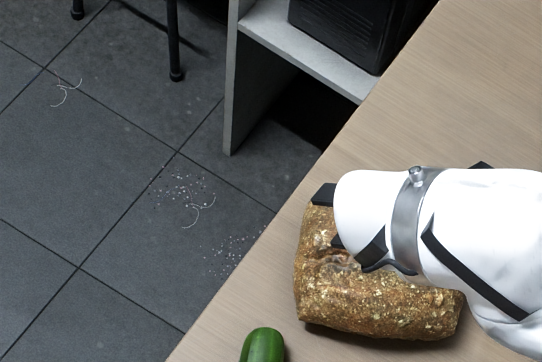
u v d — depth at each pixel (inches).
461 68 45.33
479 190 24.41
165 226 75.22
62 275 71.98
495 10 46.99
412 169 25.36
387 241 25.48
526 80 45.98
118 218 74.54
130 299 72.67
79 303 71.56
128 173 76.01
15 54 77.23
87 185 74.86
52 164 74.78
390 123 43.37
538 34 47.11
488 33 46.41
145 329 72.06
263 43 64.25
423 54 45.09
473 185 24.61
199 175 77.39
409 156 43.01
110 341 71.13
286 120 80.98
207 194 76.98
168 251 74.57
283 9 64.98
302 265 37.75
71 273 72.20
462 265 24.55
